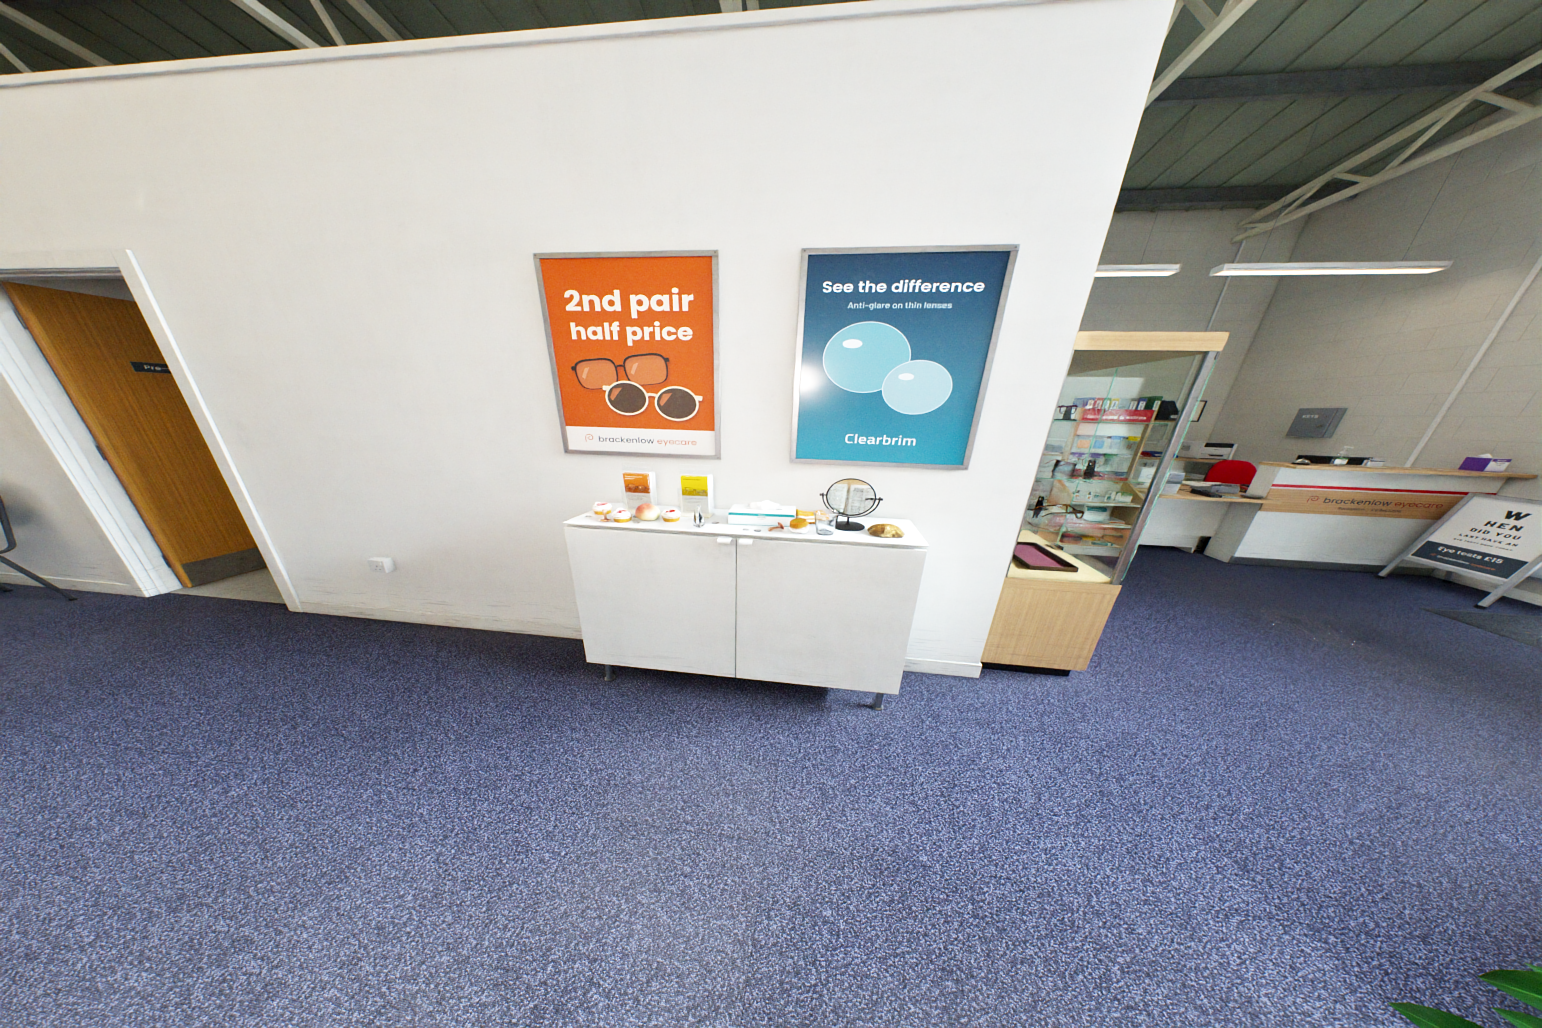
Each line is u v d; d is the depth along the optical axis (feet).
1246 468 11.660
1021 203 3.612
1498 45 8.062
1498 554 8.096
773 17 3.339
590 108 3.750
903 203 3.719
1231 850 3.381
